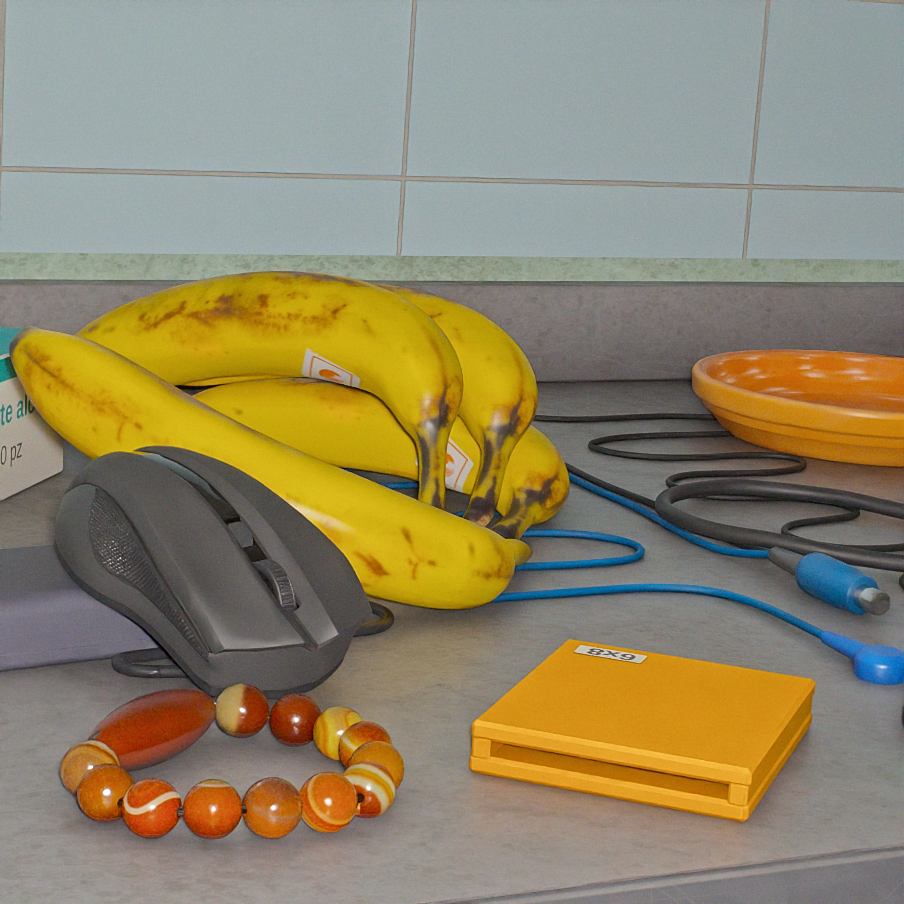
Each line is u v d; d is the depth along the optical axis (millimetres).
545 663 651
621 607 767
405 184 1129
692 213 1203
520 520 836
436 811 572
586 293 1167
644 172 1185
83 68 1049
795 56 1208
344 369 856
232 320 867
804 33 1208
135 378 729
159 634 650
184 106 1073
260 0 1078
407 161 1127
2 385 839
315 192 1110
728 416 1045
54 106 1047
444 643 713
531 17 1139
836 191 1238
